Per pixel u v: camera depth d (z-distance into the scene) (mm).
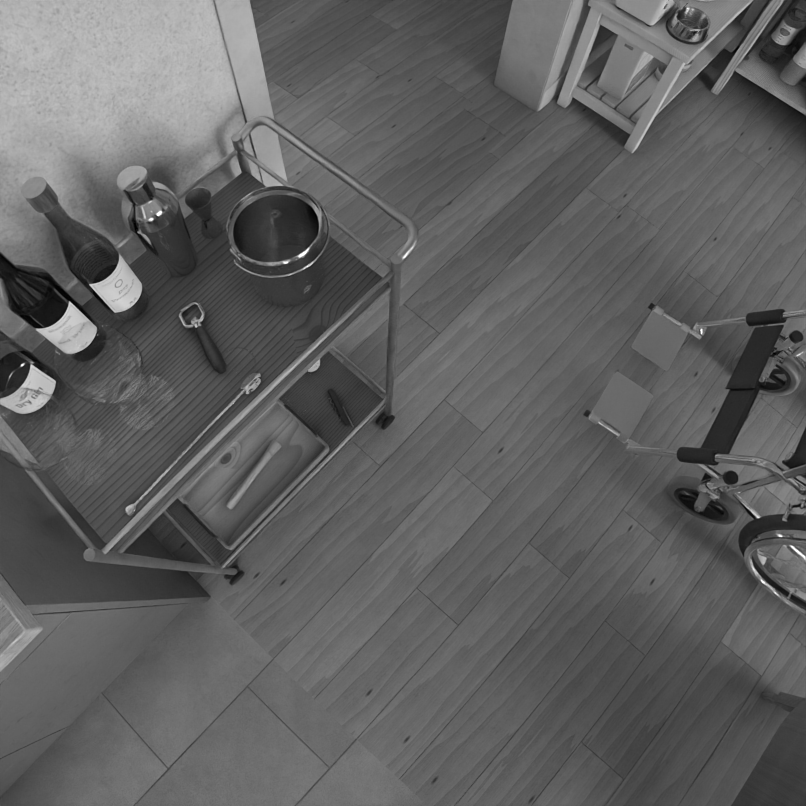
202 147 947
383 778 1358
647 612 1500
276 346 888
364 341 1744
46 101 670
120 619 1011
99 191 838
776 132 2077
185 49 776
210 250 943
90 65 682
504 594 1514
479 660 1457
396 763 1370
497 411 1679
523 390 1702
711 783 1359
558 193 1940
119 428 841
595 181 1963
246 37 838
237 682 1426
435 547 1552
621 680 1442
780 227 1926
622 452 1646
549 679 1443
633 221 1911
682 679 1443
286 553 1538
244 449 1458
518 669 1451
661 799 1347
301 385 1525
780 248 1896
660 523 1580
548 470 1626
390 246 1853
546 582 1525
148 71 755
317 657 1452
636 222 1910
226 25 793
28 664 801
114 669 1219
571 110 2073
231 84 894
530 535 1566
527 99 2042
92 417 845
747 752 1384
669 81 1692
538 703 1423
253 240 881
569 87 1983
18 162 696
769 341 1414
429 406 1680
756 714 1414
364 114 2040
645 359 1743
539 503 1595
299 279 837
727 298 1823
